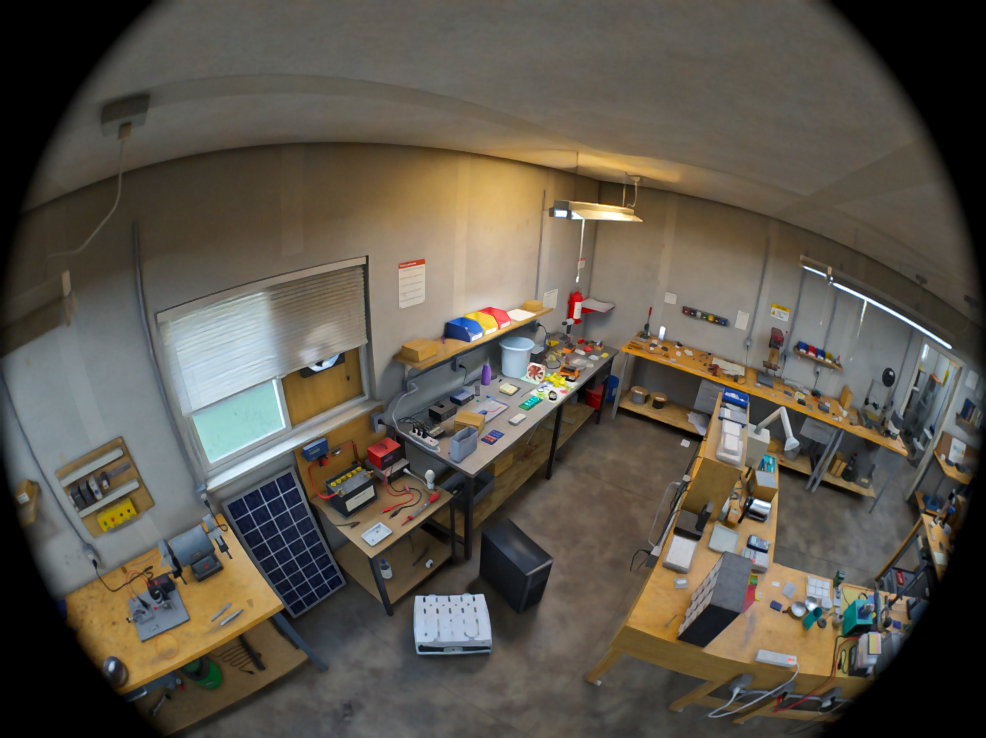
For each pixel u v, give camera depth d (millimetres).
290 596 1825
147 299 1023
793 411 3424
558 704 1472
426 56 521
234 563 1270
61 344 657
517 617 2090
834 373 2964
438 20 364
